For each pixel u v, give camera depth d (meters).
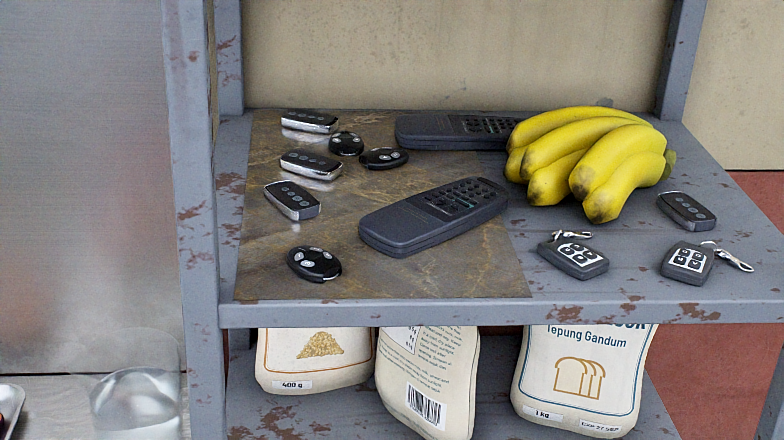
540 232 0.919
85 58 1.119
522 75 1.183
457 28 1.146
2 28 1.094
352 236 0.893
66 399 1.289
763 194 1.299
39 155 1.173
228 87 1.119
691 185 1.028
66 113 1.150
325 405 1.212
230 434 1.156
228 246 0.867
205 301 0.778
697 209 0.952
